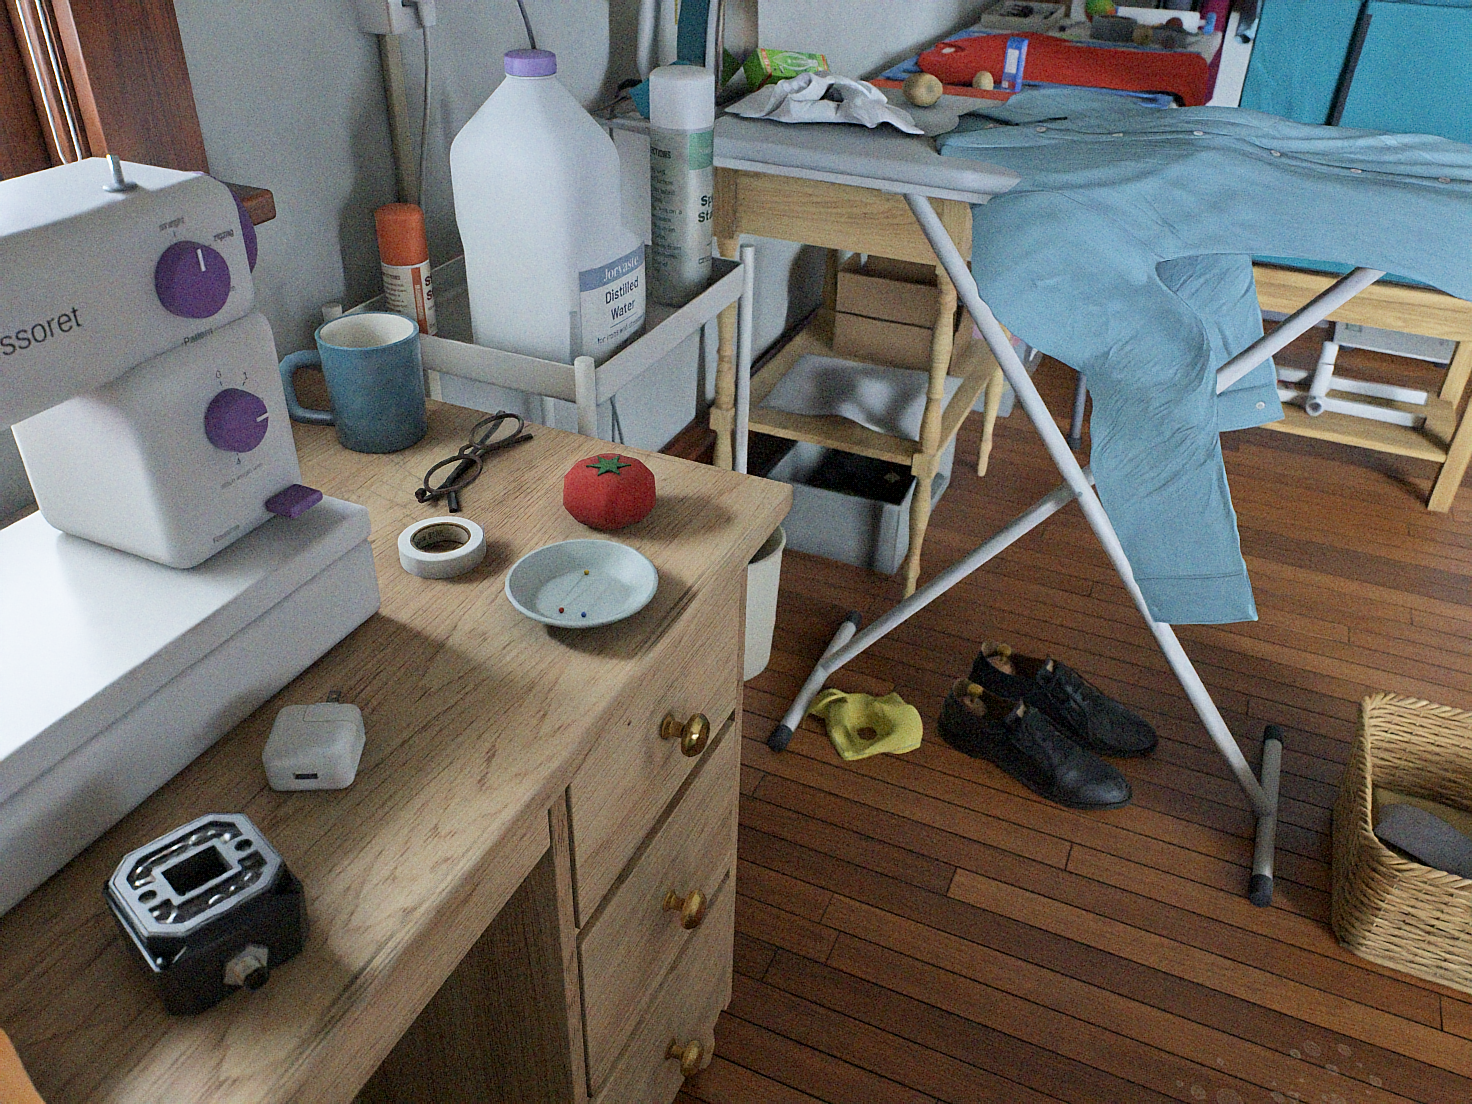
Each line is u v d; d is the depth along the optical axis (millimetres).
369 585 758
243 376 662
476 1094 976
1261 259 2331
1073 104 1477
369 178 1200
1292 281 2332
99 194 592
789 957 1467
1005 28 3026
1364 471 2603
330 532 712
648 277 1365
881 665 1970
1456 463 2396
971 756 1782
